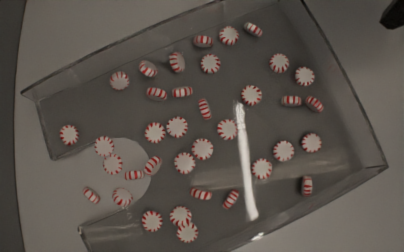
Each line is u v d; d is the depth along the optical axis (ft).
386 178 1.240
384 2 1.367
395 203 1.223
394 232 1.203
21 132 1.286
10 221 1.146
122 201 1.171
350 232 1.210
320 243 1.207
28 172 1.260
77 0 1.377
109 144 1.232
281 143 1.224
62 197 1.244
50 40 1.348
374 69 1.311
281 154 1.216
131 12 1.359
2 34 1.176
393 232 1.204
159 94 1.214
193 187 1.190
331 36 1.335
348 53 1.322
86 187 1.190
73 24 1.357
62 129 1.209
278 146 1.222
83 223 1.228
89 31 1.349
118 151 1.270
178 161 1.217
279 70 1.268
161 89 1.226
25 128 1.289
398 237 1.199
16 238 1.163
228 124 1.235
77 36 1.347
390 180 1.238
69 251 1.211
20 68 1.331
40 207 1.238
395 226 1.207
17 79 1.323
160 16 1.354
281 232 1.217
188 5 1.360
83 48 1.338
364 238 1.205
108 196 1.244
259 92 1.254
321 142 1.227
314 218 1.222
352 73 1.309
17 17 1.311
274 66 1.268
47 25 1.361
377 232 1.206
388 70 1.311
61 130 1.208
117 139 1.277
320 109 1.206
